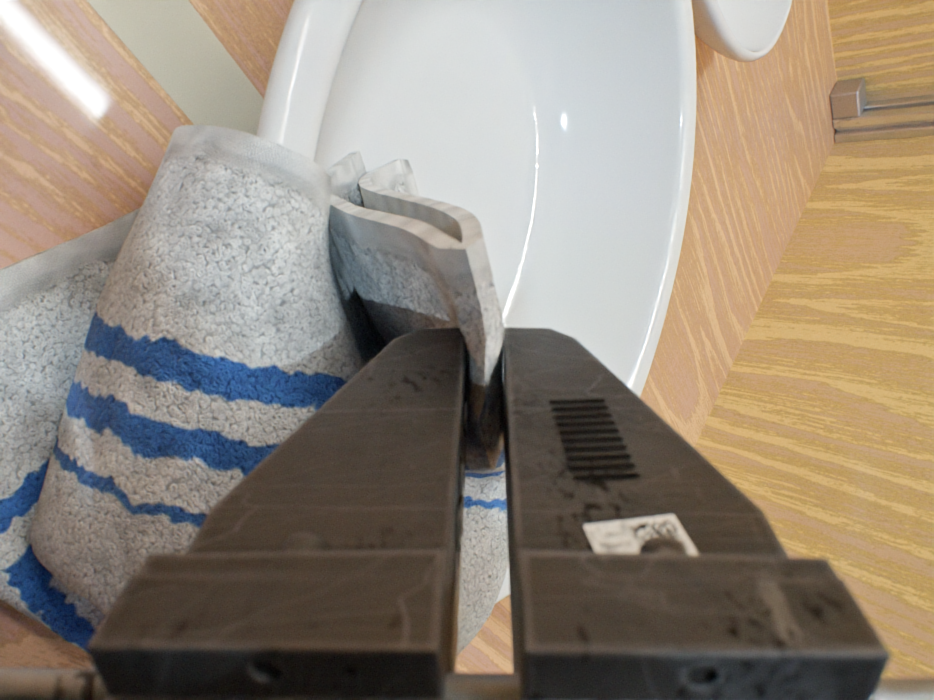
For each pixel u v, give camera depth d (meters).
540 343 0.130
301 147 0.155
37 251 0.180
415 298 0.152
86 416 0.156
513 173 0.299
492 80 0.280
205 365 0.145
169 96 0.199
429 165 0.261
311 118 0.156
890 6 0.593
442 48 0.257
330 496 0.089
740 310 0.568
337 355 0.161
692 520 0.084
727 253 0.529
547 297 0.311
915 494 0.433
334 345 0.160
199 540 0.082
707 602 0.064
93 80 0.184
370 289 0.179
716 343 0.539
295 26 0.152
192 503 0.144
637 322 0.303
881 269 0.563
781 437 0.505
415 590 0.066
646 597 0.064
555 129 0.307
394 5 0.224
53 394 0.180
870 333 0.527
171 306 0.147
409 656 0.060
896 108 0.651
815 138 0.649
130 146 0.193
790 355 0.550
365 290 0.185
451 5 0.256
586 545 0.080
